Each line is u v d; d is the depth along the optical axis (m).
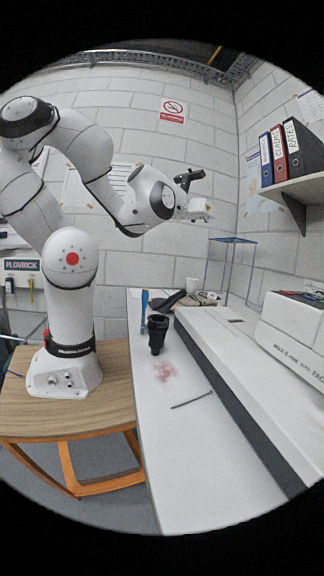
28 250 0.904
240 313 0.524
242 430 0.184
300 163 0.373
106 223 0.984
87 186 0.371
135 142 0.882
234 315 0.520
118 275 1.074
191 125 0.908
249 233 1.032
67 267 0.235
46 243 0.238
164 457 0.152
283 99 0.435
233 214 1.137
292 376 0.217
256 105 0.670
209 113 0.896
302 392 0.174
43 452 0.536
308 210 0.568
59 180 0.846
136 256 1.071
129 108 0.792
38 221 0.265
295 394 0.174
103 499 0.363
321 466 0.052
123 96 0.742
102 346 0.577
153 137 0.893
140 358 0.383
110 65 0.581
